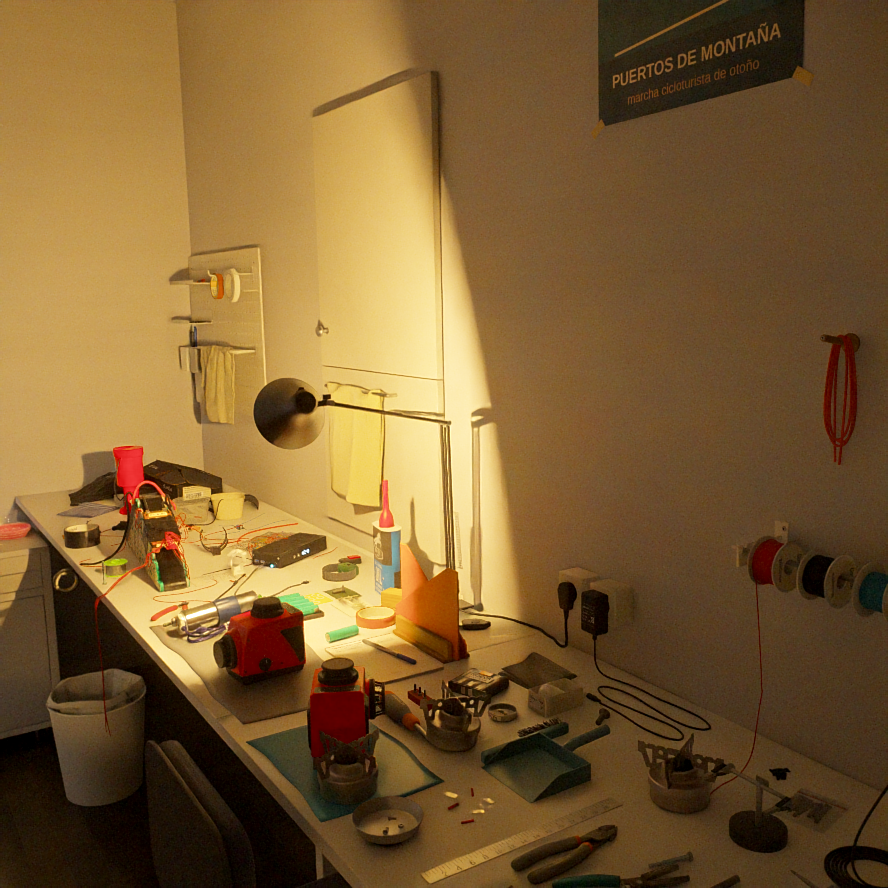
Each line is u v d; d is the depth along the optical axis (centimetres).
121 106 342.2
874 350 125.1
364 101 230.7
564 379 180.1
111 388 352.4
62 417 344.3
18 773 287.9
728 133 141.7
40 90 327.2
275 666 171.9
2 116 321.8
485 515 207.8
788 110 132.5
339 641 190.6
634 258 161.0
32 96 326.1
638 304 161.3
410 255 219.6
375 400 236.6
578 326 175.1
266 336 305.7
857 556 130.3
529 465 192.3
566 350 178.7
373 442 238.7
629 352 164.4
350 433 248.5
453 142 203.8
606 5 160.4
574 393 178.0
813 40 128.1
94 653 361.1
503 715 153.1
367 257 237.5
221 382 317.5
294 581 231.1
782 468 139.5
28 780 283.5
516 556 199.4
